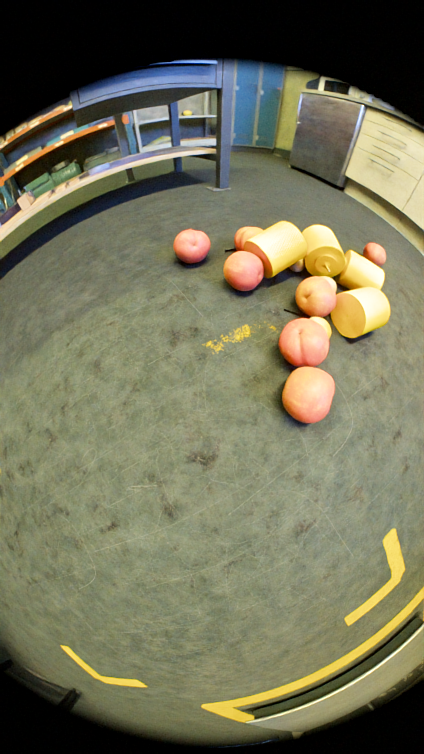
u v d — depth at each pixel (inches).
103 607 8.40
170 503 10.99
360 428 12.30
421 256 22.51
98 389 12.79
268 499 11.13
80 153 24.24
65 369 13.20
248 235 13.78
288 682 5.38
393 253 20.10
